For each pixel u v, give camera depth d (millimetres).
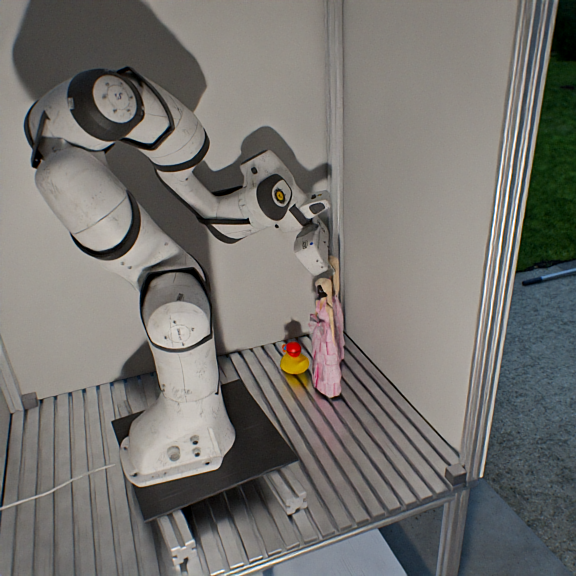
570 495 1924
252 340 1465
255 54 1156
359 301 1387
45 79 1041
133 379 1374
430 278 1054
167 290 861
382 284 1248
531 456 2095
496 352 901
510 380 2515
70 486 1069
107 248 833
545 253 3683
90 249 844
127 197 840
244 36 1133
